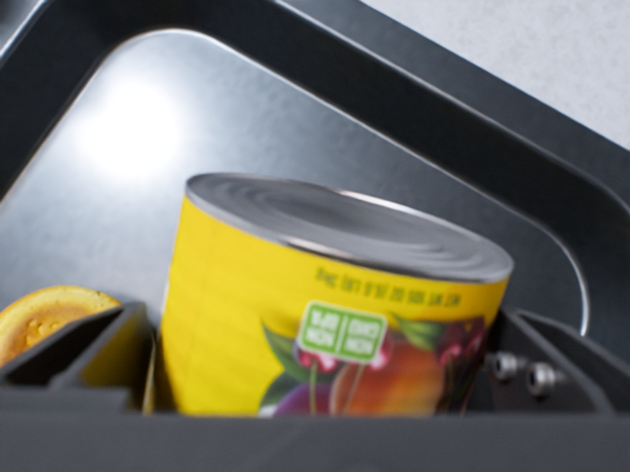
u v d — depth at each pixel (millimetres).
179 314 107
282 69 281
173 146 277
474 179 273
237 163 276
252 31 271
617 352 243
